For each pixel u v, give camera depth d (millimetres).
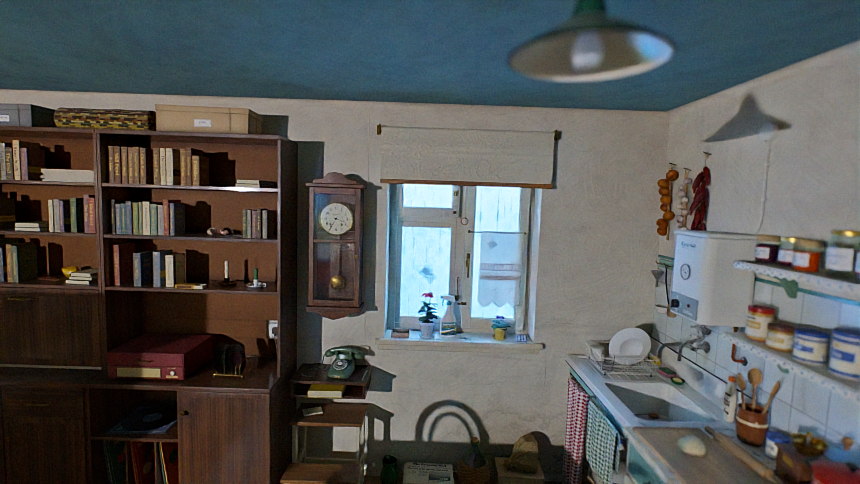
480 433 2830
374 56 1774
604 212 2700
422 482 2610
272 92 2457
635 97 2301
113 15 1444
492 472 2848
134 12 1414
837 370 1362
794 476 1477
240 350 2500
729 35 1442
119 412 2558
